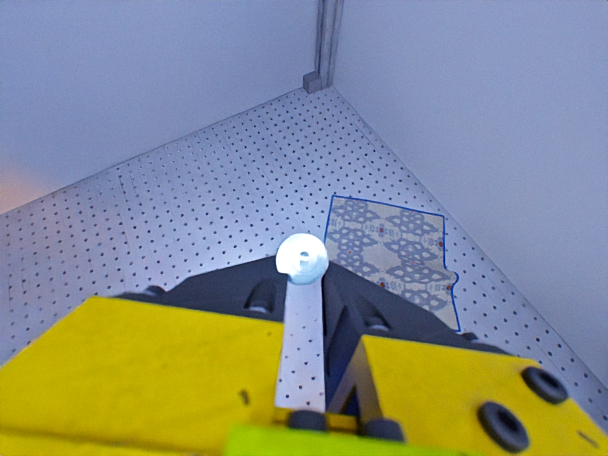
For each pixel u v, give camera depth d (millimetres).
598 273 270
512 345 352
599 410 319
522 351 349
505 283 388
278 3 396
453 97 323
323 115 546
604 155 219
